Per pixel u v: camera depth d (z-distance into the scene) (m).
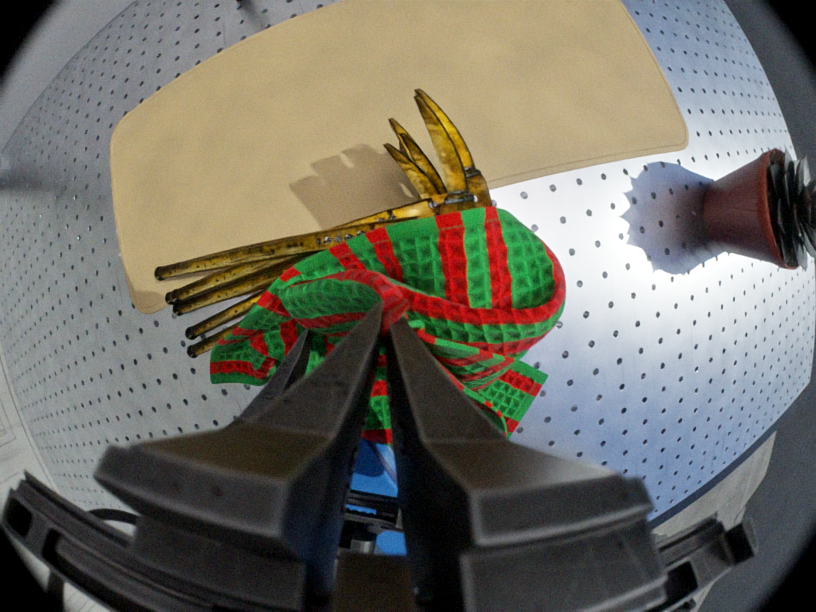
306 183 0.211
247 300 0.210
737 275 0.219
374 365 0.088
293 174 0.210
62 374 0.232
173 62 0.197
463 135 0.207
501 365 0.143
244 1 0.190
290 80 0.201
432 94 0.203
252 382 0.226
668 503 0.248
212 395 0.231
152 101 0.199
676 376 0.229
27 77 0.140
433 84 0.202
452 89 0.203
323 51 0.198
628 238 0.216
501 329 0.133
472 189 0.144
